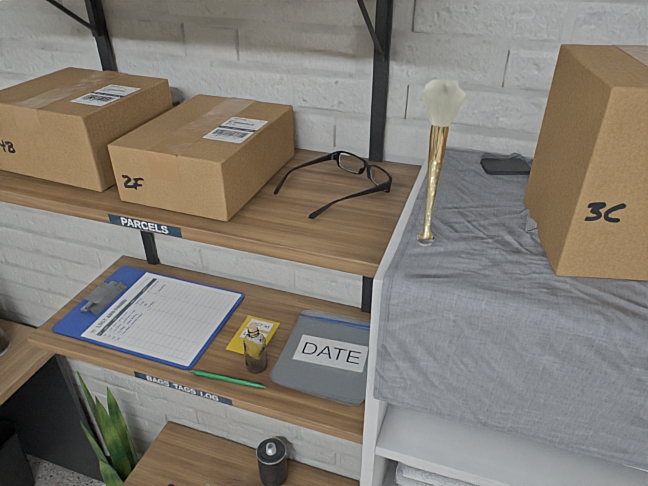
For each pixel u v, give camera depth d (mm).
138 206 745
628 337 469
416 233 604
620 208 486
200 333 1004
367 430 673
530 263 558
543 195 587
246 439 1505
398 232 612
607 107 437
